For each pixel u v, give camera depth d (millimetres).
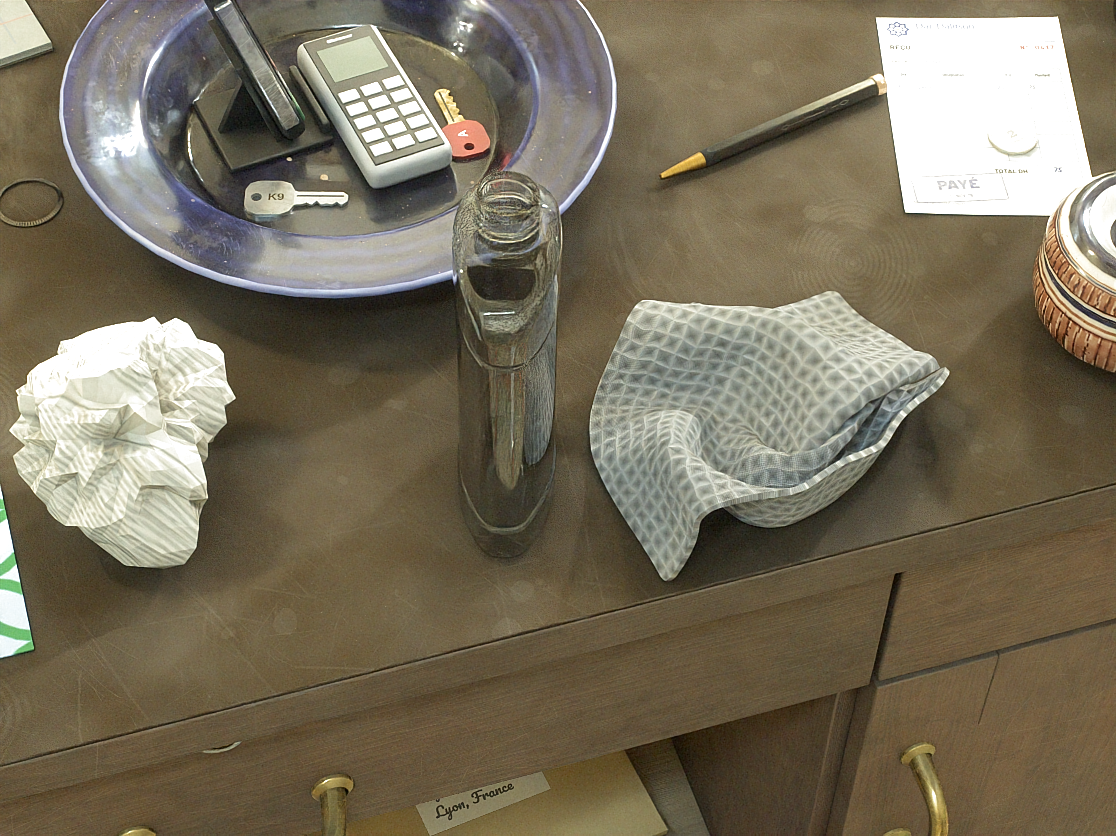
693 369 1076
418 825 1561
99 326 1110
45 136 1192
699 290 1133
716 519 1045
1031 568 1153
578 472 1060
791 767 1349
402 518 1041
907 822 1332
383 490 1051
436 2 1215
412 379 1093
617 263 1143
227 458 1061
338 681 988
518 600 1014
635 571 1026
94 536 996
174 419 1009
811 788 1318
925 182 1182
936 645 1183
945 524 1046
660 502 1021
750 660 1136
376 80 1177
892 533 1042
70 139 1125
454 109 1187
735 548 1035
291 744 1065
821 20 1261
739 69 1235
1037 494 1057
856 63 1239
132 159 1122
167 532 999
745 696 1162
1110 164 1194
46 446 988
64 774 976
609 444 1059
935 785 1253
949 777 1304
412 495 1050
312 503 1046
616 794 1579
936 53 1245
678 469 1006
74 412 977
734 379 1077
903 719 1232
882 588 1123
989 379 1100
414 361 1100
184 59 1187
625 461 1045
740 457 1051
